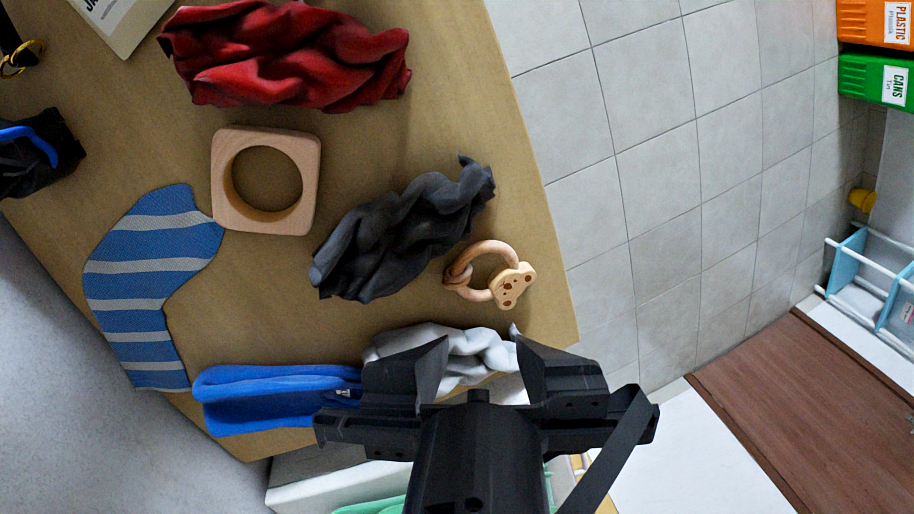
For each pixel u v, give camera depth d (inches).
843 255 64.75
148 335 14.07
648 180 53.38
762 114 51.15
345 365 15.83
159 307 13.64
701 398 71.85
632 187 53.50
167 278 13.10
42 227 11.56
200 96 9.43
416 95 11.79
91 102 10.16
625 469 67.43
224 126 11.31
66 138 9.96
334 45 9.61
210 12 8.03
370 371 7.31
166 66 10.19
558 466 20.26
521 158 13.19
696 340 72.92
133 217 11.92
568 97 46.39
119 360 14.52
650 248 59.14
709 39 44.79
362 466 18.79
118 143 10.89
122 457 12.58
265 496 19.64
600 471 4.77
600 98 46.94
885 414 46.52
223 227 11.71
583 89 46.15
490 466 4.72
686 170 53.60
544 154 49.39
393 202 11.37
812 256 69.20
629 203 54.64
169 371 15.03
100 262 12.41
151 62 10.05
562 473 20.79
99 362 13.73
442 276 14.87
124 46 9.43
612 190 53.23
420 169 12.88
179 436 16.16
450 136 12.52
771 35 45.29
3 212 10.99
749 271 66.56
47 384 10.90
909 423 42.35
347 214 12.37
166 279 13.11
